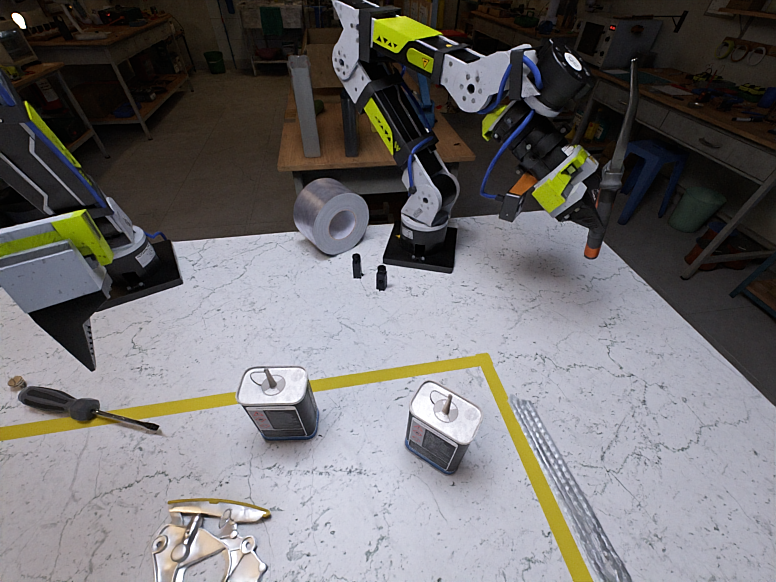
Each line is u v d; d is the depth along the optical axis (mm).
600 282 640
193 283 621
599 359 516
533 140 423
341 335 541
